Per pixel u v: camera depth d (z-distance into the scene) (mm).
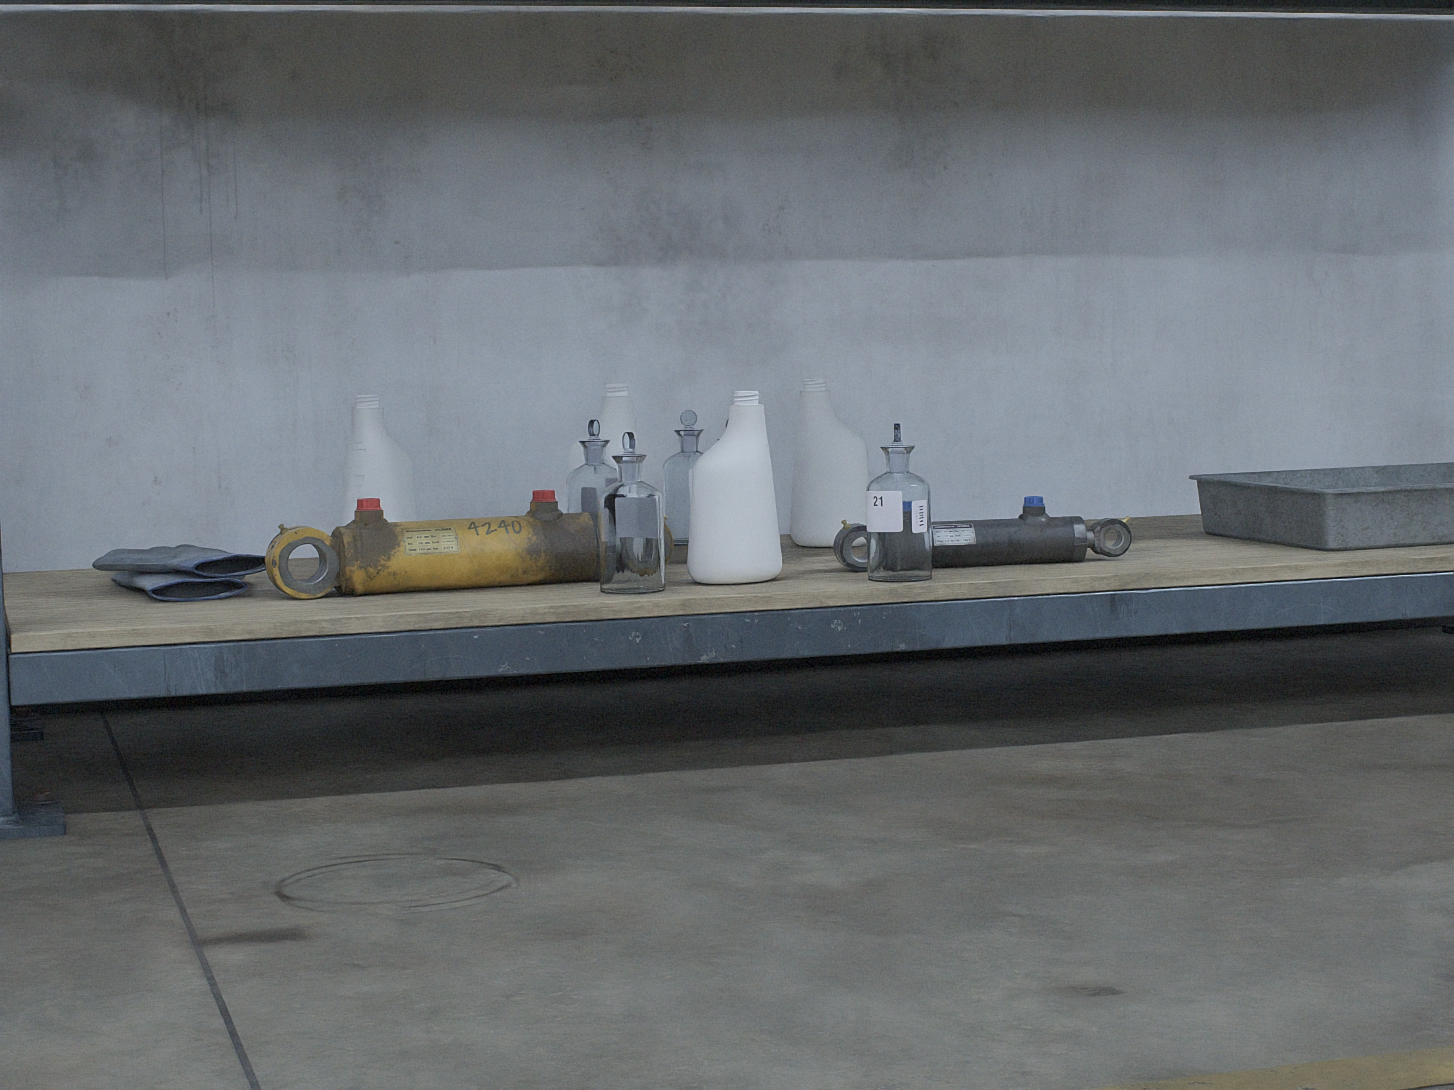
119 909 2169
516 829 2467
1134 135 3584
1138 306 3605
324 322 3306
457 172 3337
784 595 2715
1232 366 3651
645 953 1983
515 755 2875
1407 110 3694
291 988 1903
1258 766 2697
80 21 3196
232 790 2702
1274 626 2871
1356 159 3678
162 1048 1753
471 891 2208
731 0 3301
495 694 3331
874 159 3486
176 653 2551
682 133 3412
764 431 2805
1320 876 2184
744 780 2692
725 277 3443
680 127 3411
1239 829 2384
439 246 3338
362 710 3224
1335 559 2901
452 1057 1718
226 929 2091
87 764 2878
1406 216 3706
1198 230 3621
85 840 2459
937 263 3521
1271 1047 1694
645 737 2974
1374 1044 1694
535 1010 1829
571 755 2866
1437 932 1983
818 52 3453
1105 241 3584
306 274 3295
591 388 3406
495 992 1880
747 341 3458
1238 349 3651
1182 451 3640
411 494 3021
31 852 2409
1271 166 3643
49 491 3230
